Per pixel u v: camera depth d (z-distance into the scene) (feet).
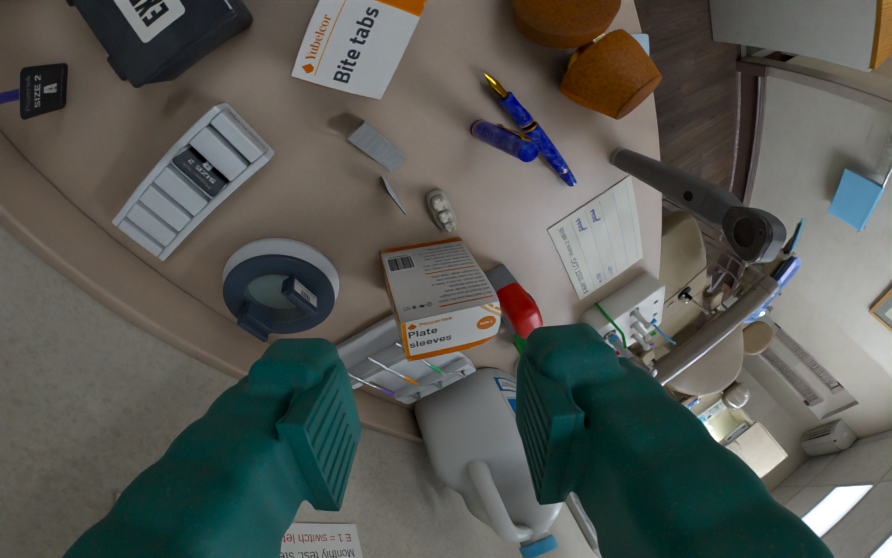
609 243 1.068
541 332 0.310
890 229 2.323
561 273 1.093
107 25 0.221
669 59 3.401
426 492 1.114
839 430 4.755
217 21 0.296
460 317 0.636
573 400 0.245
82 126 0.362
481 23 0.517
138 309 0.513
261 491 0.168
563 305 1.231
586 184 0.867
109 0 0.199
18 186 0.296
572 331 0.298
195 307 0.684
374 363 0.993
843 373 4.762
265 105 0.503
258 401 0.241
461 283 0.688
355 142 0.581
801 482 5.083
